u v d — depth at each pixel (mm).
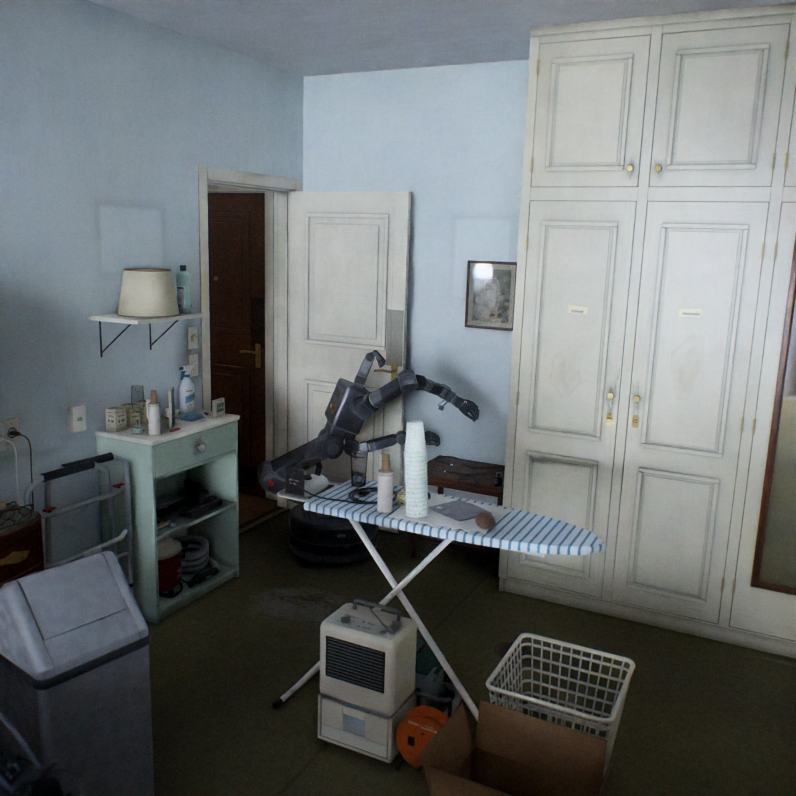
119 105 3586
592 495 3810
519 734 2337
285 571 4325
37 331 3333
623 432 3702
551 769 2291
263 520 5082
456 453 4805
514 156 4341
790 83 3163
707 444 3536
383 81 4618
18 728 2224
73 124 3374
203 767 2713
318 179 4924
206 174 4147
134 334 3835
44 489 3460
